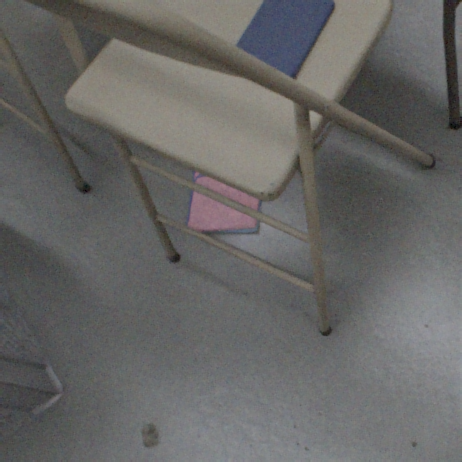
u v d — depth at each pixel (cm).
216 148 72.2
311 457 102.8
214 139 72.6
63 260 115.9
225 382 107.4
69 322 111.6
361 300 112.2
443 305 111.7
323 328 107.3
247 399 106.3
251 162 71.5
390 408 105.4
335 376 107.4
